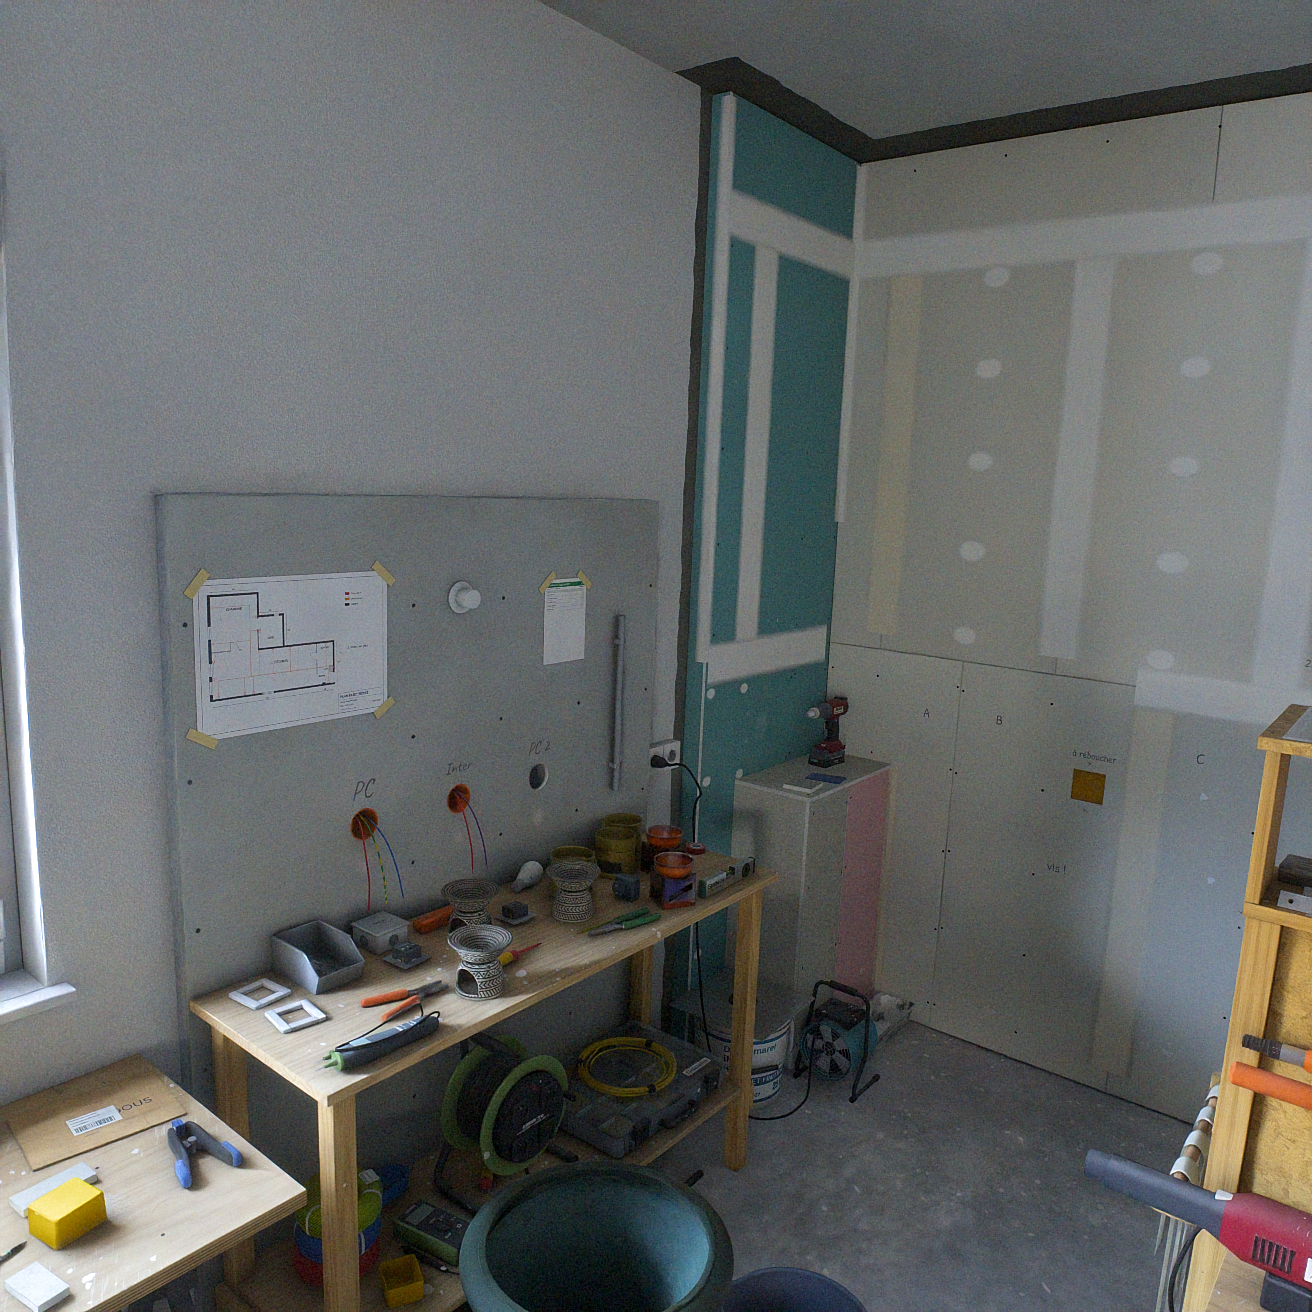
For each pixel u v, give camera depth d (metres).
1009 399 3.185
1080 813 3.180
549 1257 1.804
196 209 1.799
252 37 1.831
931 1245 2.544
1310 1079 1.433
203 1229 1.470
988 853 3.383
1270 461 2.758
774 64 2.635
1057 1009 3.288
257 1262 2.062
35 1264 1.368
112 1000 1.873
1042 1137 2.996
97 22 1.630
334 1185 1.717
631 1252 1.823
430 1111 2.450
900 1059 3.392
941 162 3.237
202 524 1.822
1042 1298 2.380
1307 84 2.578
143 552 1.811
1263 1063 1.470
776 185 3.049
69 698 1.746
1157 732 3.013
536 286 2.448
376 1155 2.336
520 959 2.143
